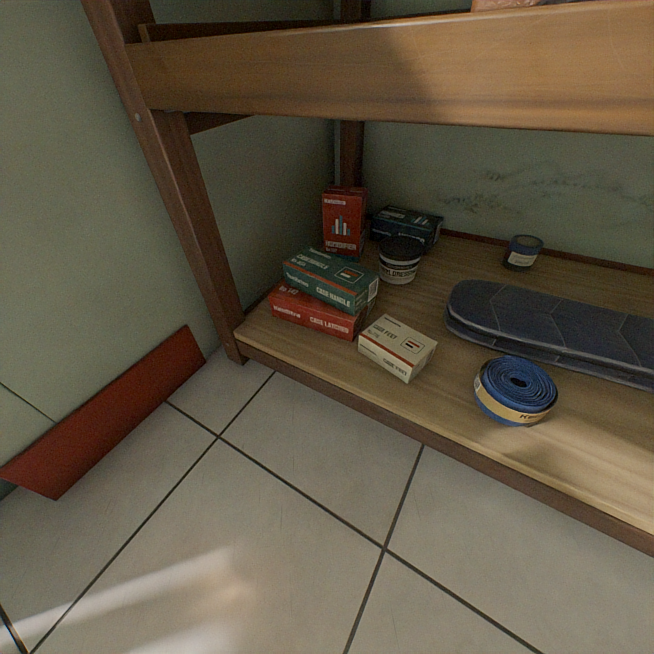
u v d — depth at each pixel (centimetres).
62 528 42.6
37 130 30.5
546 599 34.6
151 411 54.9
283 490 44.5
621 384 42.7
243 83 23.3
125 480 46.9
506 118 16.6
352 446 48.7
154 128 32.1
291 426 51.8
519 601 34.6
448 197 71.0
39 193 32.3
